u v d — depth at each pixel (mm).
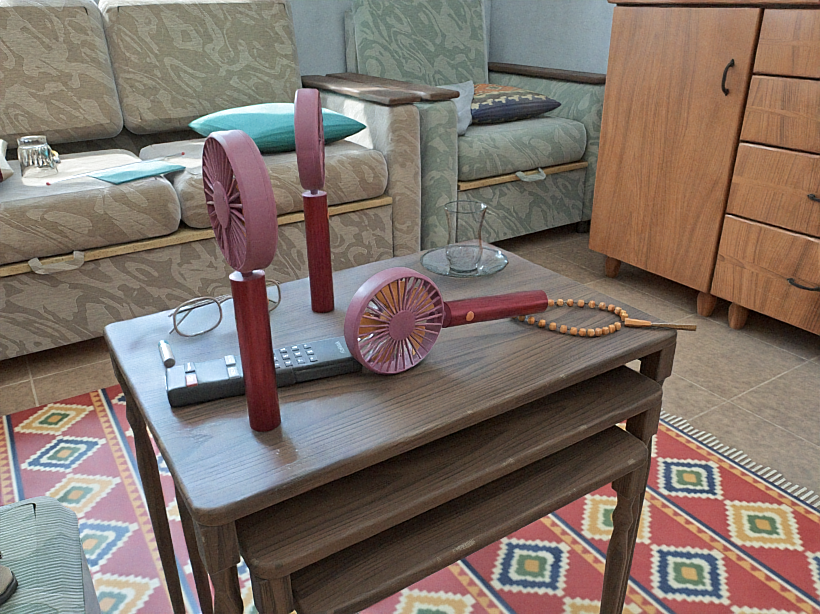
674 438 1400
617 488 731
